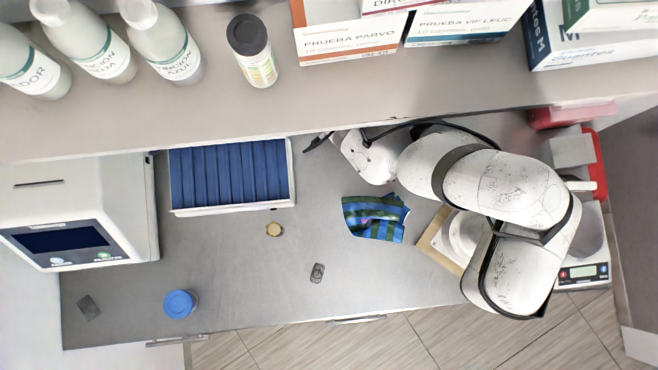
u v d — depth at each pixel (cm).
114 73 59.7
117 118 62.8
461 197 57.4
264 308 104.2
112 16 64.3
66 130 62.5
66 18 49.3
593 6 51.8
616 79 63.8
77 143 62.3
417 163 60.6
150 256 99.2
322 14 53.0
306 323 191.7
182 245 105.6
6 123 62.6
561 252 57.7
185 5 64.6
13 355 89.4
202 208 97.2
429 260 105.6
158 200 106.7
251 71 57.2
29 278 96.3
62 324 103.5
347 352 190.5
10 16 62.9
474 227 88.1
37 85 58.0
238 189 98.6
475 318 192.4
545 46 58.7
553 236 56.5
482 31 60.6
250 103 63.1
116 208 85.5
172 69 56.9
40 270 93.2
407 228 106.3
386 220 102.2
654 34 57.6
